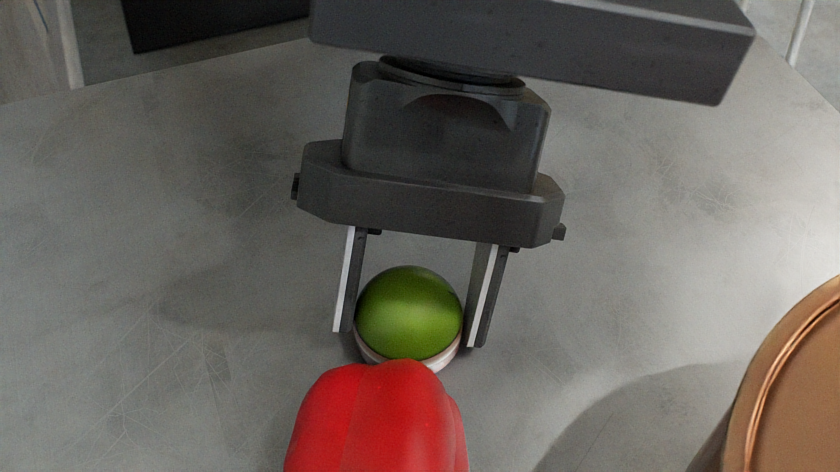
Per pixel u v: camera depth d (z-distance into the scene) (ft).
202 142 1.581
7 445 1.183
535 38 0.711
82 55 6.268
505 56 0.723
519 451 1.187
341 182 1.070
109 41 6.380
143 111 1.634
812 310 0.866
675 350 1.299
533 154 1.087
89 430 1.199
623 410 1.231
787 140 1.606
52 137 1.584
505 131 1.071
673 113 1.651
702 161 1.566
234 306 1.341
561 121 1.632
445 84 1.019
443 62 0.727
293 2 6.704
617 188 1.519
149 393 1.238
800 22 5.479
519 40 0.712
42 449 1.180
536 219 1.114
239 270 1.387
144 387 1.245
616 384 1.259
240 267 1.391
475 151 1.078
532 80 1.710
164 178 1.519
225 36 6.441
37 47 4.705
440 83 1.020
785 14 6.721
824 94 6.097
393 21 0.697
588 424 1.216
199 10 6.617
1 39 3.752
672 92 0.752
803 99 1.683
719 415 1.228
